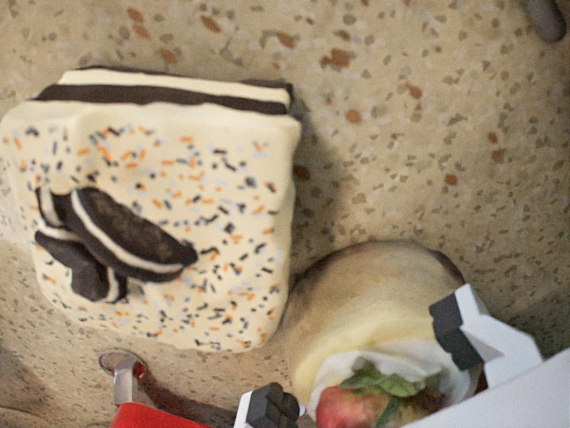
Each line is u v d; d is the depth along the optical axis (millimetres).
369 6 121
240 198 110
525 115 139
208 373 218
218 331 135
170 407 238
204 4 122
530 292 185
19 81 133
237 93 116
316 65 132
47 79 133
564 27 115
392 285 149
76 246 111
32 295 190
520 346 98
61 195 105
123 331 137
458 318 122
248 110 111
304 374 155
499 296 186
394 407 131
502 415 80
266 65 132
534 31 123
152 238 110
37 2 119
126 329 136
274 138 100
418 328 141
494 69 130
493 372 98
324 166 151
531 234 167
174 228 114
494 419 80
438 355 140
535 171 150
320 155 149
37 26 123
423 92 136
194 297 128
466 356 124
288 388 224
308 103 139
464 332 118
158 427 196
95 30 125
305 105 139
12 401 249
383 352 140
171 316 130
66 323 200
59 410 250
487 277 179
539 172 151
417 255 162
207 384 223
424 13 122
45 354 216
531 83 132
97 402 240
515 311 192
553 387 76
